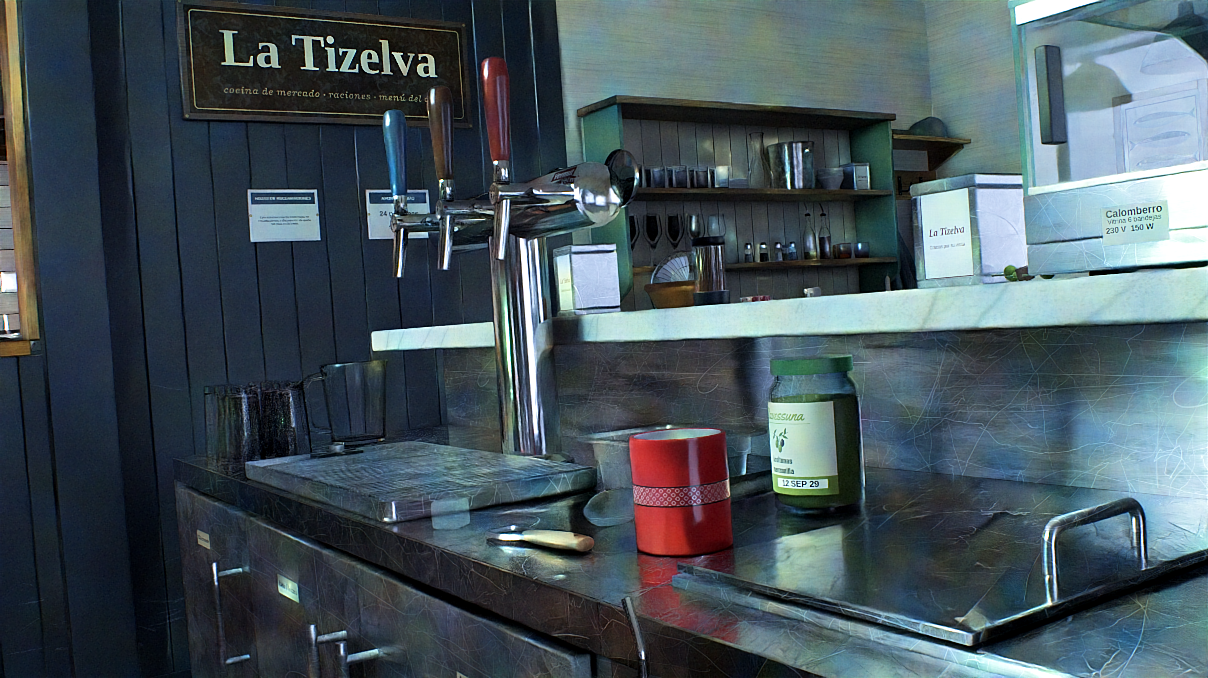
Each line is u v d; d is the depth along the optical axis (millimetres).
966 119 5085
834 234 4807
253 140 3458
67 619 3083
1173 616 586
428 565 988
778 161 4455
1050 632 578
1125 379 981
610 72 4226
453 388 2182
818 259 4751
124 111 3246
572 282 1930
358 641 1163
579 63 4149
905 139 4790
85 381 3081
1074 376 1025
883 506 1008
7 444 3057
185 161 3342
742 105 4198
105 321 3113
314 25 3550
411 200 3744
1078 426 1025
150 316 3278
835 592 662
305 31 3533
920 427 1188
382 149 3696
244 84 3423
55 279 3042
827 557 755
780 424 1001
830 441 981
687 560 777
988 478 1124
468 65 3857
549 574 833
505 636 868
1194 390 927
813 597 660
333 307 3593
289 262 3515
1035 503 886
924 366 1177
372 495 1138
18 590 3064
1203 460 925
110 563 3106
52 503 3118
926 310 990
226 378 3399
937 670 555
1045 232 897
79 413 3070
